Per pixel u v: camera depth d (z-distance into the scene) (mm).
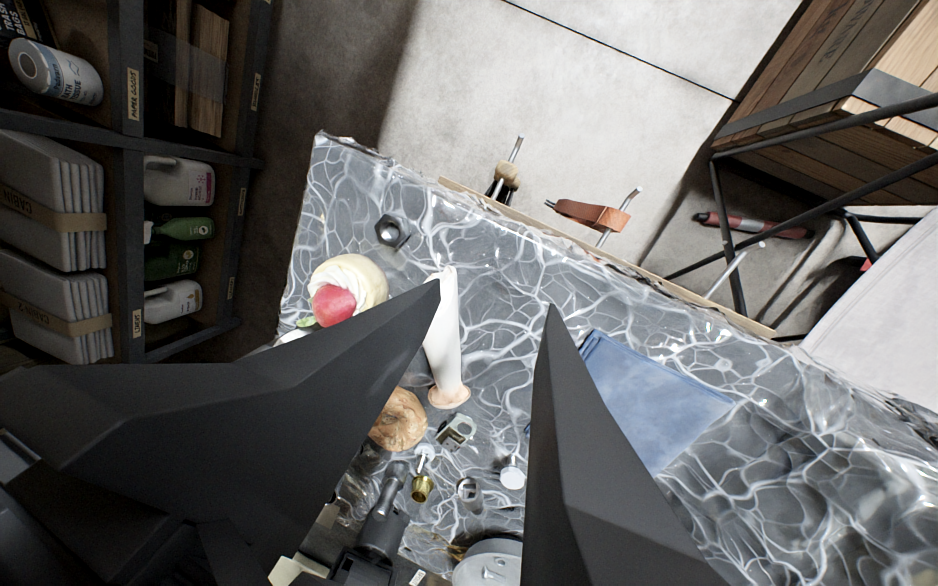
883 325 475
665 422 293
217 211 1246
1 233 866
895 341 481
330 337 66
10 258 895
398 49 1026
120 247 922
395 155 1143
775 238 987
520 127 1029
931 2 481
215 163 1176
